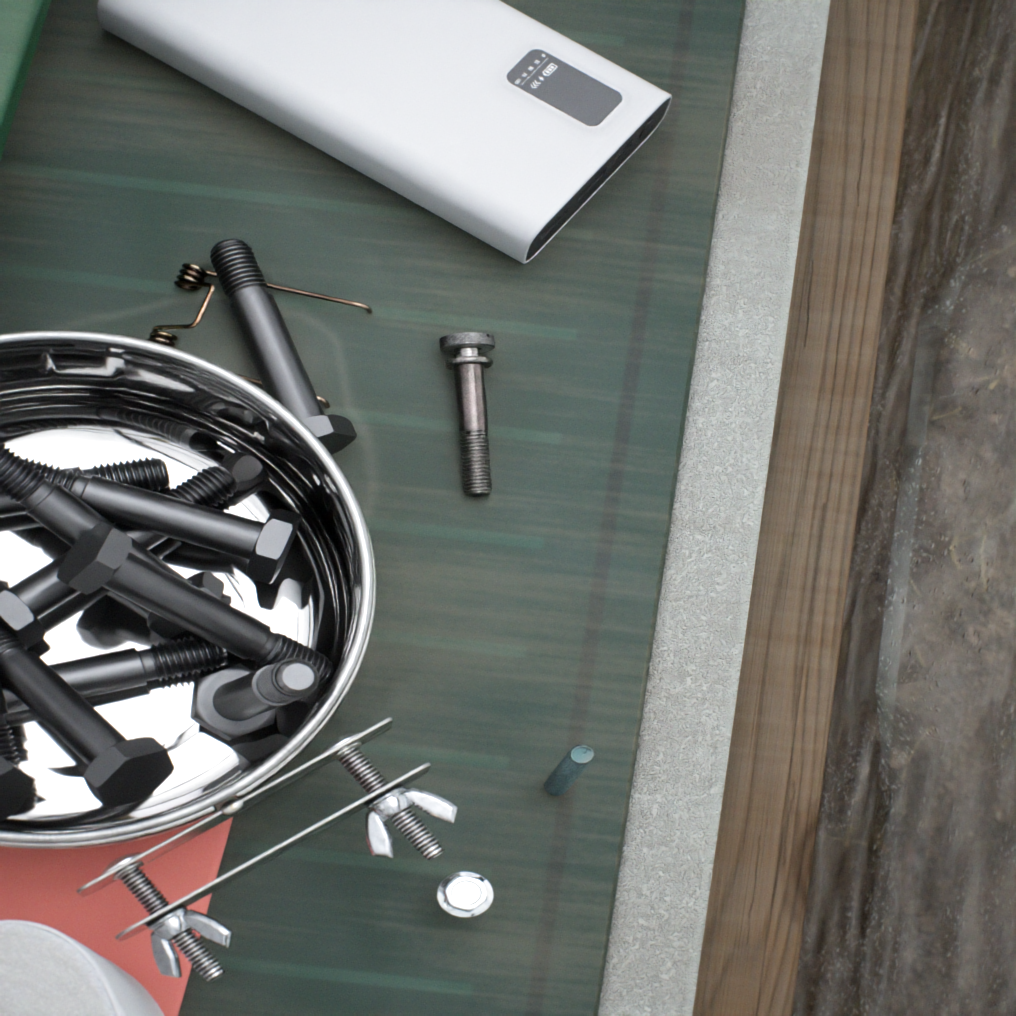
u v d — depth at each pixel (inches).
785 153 33.05
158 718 30.25
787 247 32.70
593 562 31.25
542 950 29.94
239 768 30.07
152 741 28.28
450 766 30.47
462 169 31.30
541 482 31.49
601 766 30.58
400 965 29.79
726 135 32.96
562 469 31.55
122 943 29.54
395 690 30.67
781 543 32.67
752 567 31.62
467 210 31.39
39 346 28.92
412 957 29.82
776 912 31.39
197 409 30.35
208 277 31.94
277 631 30.60
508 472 31.50
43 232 31.97
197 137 32.44
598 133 31.54
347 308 31.94
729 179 32.91
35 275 31.81
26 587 29.83
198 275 31.64
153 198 32.18
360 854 30.11
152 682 30.37
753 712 32.06
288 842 27.63
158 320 31.75
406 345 31.86
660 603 31.33
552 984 29.84
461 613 30.98
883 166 34.18
